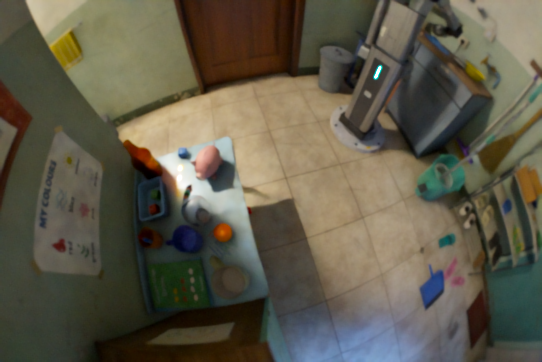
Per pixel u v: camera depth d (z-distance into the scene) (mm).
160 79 1257
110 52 819
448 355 590
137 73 1103
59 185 262
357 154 1319
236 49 1344
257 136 1366
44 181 210
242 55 1408
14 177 118
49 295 141
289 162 1280
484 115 746
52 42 410
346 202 1167
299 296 937
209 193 694
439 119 923
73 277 234
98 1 434
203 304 512
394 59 678
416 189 1173
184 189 699
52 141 241
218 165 678
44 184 210
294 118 1444
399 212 1134
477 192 884
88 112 394
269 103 1512
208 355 226
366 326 832
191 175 724
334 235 1082
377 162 1296
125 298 395
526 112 344
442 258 971
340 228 1099
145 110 1465
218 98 1545
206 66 1397
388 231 1082
